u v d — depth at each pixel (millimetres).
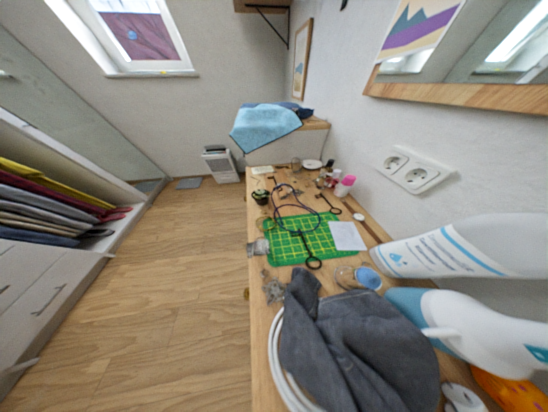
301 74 678
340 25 390
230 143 1451
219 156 1337
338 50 416
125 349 653
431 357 138
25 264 632
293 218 398
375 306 179
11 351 564
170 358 630
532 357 112
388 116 303
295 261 303
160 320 731
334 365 153
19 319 593
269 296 253
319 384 155
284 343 189
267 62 949
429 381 149
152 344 664
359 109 378
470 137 193
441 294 179
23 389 570
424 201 264
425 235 198
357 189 447
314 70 575
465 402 156
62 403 544
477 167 192
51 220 765
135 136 1255
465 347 141
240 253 1012
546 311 161
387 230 361
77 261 798
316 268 286
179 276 896
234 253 1012
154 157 1470
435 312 165
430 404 150
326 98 526
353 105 397
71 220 820
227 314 747
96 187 1076
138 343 667
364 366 149
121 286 855
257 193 399
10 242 615
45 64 822
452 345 148
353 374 140
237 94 1085
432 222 257
